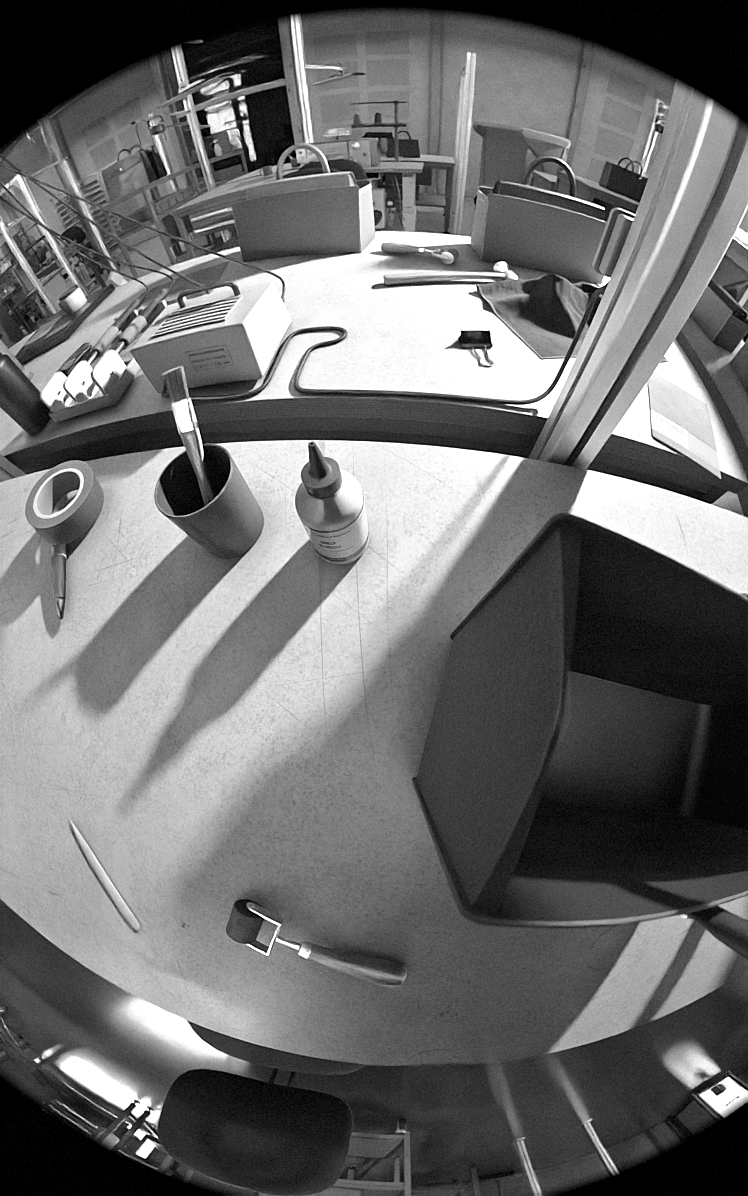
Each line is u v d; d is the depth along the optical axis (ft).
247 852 0.955
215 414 1.502
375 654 1.120
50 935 0.747
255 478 1.302
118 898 0.858
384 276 1.650
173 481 1.000
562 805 0.961
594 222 1.311
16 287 3.718
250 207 1.462
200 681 1.103
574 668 1.041
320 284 1.742
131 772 1.015
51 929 0.761
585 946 0.819
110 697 1.086
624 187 2.877
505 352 1.500
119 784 1.001
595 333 0.820
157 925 0.850
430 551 1.207
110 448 1.728
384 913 0.900
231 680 1.103
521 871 0.349
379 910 0.903
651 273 0.479
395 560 1.200
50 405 1.370
